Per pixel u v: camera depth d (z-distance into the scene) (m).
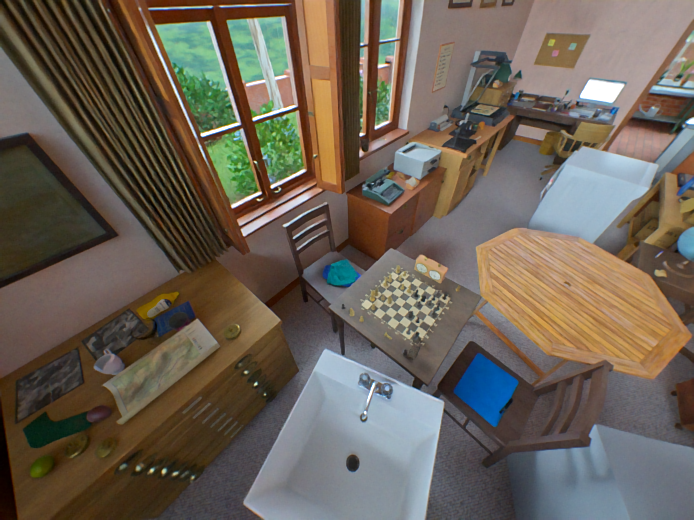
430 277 1.709
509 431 1.326
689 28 3.243
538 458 1.304
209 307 1.399
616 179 2.310
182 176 1.267
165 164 1.164
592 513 0.959
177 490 1.388
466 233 3.124
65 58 0.828
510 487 1.506
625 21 3.534
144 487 1.167
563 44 4.014
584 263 1.792
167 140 1.136
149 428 1.005
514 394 1.449
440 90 3.019
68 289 1.192
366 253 2.877
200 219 1.425
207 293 1.466
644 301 1.564
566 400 1.823
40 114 0.901
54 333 1.230
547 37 4.085
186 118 1.068
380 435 1.267
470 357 1.601
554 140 4.406
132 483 1.095
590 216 2.588
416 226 2.976
